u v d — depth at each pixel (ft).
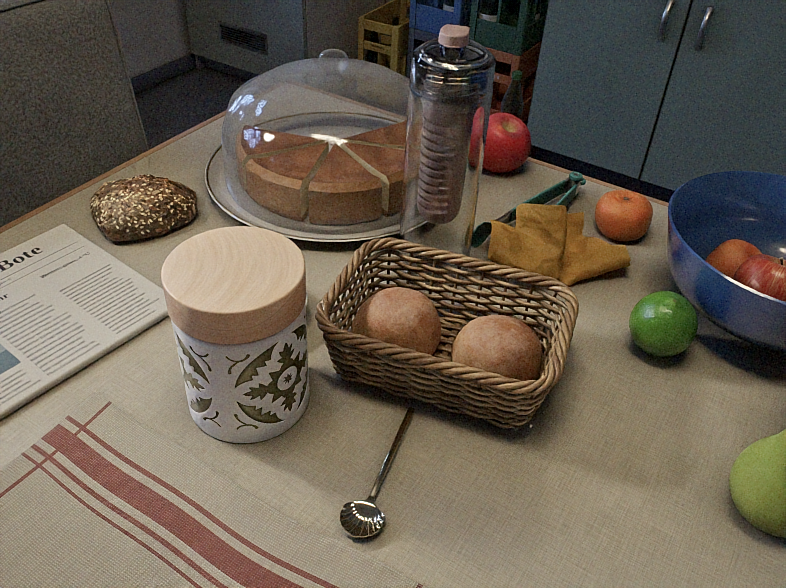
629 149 7.169
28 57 2.749
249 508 1.700
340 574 1.582
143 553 1.599
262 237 1.781
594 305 2.354
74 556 1.584
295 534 1.652
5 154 2.794
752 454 1.668
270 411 1.807
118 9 8.263
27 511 1.664
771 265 2.066
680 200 2.342
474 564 1.624
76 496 1.703
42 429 1.858
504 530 1.695
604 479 1.821
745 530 1.722
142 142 3.337
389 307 2.018
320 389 2.013
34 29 2.744
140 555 1.595
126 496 1.710
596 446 1.902
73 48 2.899
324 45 8.648
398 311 2.007
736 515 1.754
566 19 6.817
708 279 2.032
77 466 1.768
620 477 1.828
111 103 3.123
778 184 2.436
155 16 8.756
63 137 2.982
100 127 3.105
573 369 2.121
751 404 2.044
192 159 2.959
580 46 6.883
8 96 2.725
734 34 6.102
